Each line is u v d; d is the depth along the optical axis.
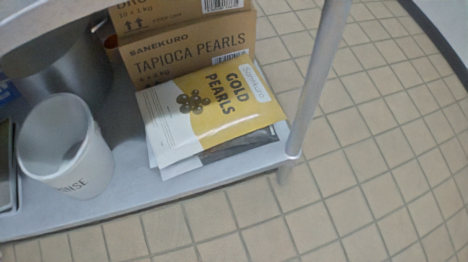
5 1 0.222
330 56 0.501
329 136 1.160
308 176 1.086
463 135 1.155
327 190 1.060
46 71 0.682
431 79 1.305
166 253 0.962
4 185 0.757
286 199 1.049
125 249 0.963
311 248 0.965
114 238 0.980
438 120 1.193
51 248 0.946
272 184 1.075
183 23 0.777
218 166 0.850
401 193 1.043
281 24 1.447
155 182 0.828
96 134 0.703
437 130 1.169
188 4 0.731
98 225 1.002
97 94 0.895
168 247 0.972
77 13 0.242
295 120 0.712
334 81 1.283
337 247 0.963
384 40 1.420
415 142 1.143
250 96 0.777
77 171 0.652
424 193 1.039
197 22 0.778
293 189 1.065
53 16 0.232
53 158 0.811
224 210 1.033
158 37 0.767
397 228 0.980
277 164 0.864
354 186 1.066
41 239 0.959
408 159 1.108
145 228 1.001
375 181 1.070
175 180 0.831
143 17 0.725
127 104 0.948
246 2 0.772
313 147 1.139
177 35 0.786
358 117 1.199
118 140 0.888
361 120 1.192
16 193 0.797
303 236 0.986
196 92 0.783
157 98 0.779
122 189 0.817
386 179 1.072
